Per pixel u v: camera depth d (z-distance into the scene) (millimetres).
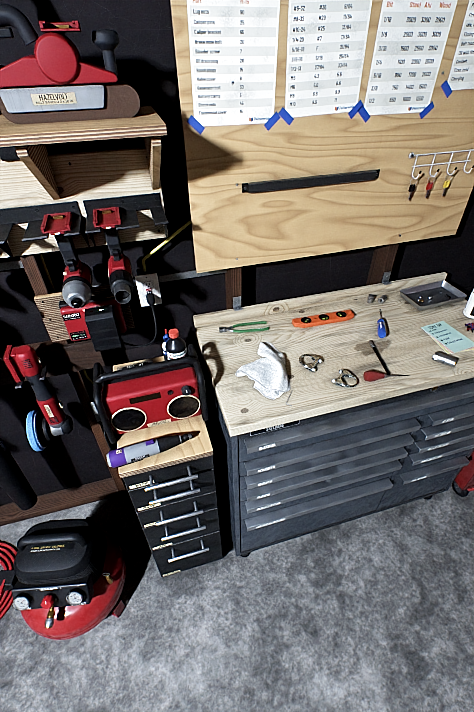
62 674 1361
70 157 925
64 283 1012
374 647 1408
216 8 834
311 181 1128
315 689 1321
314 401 1076
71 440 1679
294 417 1053
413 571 1604
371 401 1111
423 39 987
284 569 1617
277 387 1091
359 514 1665
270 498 1306
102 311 1084
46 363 1188
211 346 1271
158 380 1068
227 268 1247
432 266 1636
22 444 1612
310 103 1006
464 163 1250
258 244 1224
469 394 1207
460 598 1526
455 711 1273
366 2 903
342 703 1292
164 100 996
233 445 1075
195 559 1515
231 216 1140
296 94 984
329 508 1535
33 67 691
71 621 1306
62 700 1308
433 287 1519
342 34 930
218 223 1142
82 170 949
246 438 1072
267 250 1246
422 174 1232
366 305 1449
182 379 1068
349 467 1306
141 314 1379
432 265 1633
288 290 1499
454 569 1608
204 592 1555
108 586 1386
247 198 1119
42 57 681
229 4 836
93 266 1219
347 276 1539
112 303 1143
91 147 978
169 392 1060
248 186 1090
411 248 1541
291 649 1407
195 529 1275
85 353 1289
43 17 839
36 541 1265
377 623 1465
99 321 1076
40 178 828
